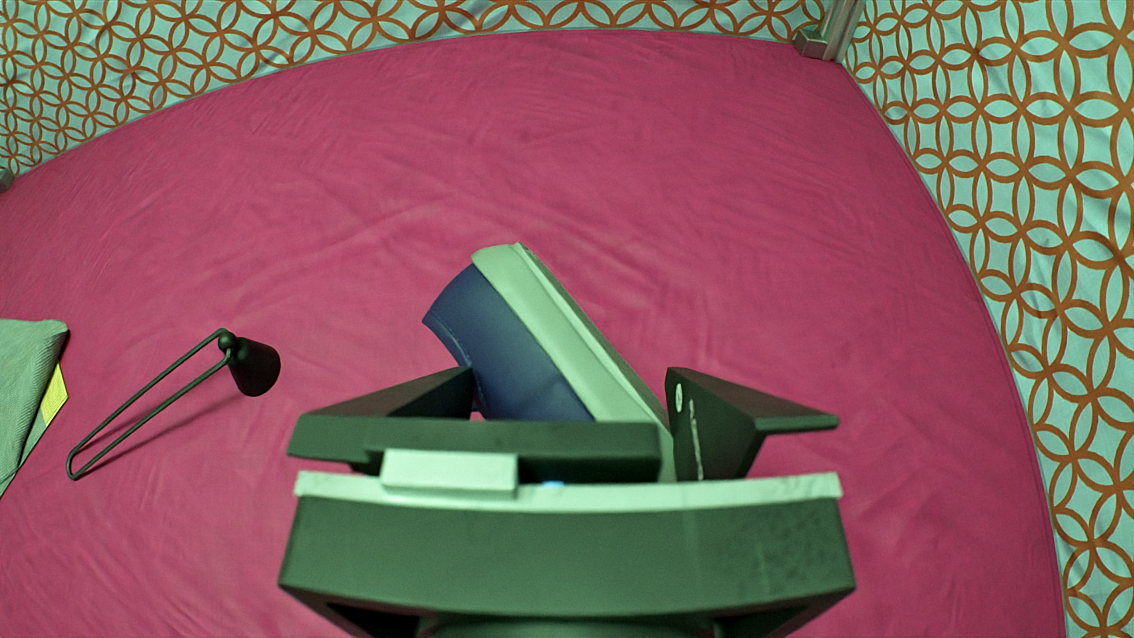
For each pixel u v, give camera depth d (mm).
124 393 290
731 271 345
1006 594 232
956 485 273
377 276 337
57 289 333
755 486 84
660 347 317
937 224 381
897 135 430
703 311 330
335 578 72
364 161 390
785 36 496
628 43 478
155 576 233
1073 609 207
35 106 358
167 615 222
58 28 292
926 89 366
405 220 360
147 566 235
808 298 337
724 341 320
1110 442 200
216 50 414
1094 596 190
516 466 85
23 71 308
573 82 440
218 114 437
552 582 73
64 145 432
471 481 81
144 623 216
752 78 459
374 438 87
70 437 269
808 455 286
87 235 364
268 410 291
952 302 341
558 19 475
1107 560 186
